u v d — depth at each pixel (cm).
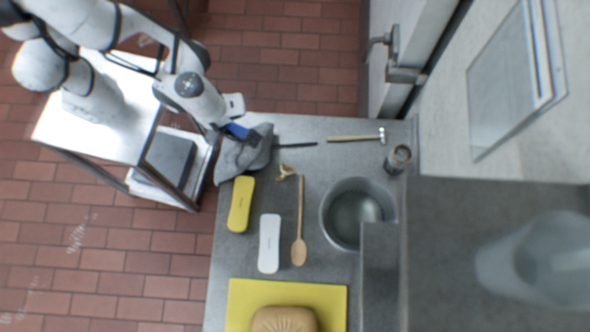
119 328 210.2
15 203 229.8
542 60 64.0
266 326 117.2
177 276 217.0
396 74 129.4
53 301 214.5
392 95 150.0
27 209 228.7
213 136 116.5
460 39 103.8
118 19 88.8
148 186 215.7
